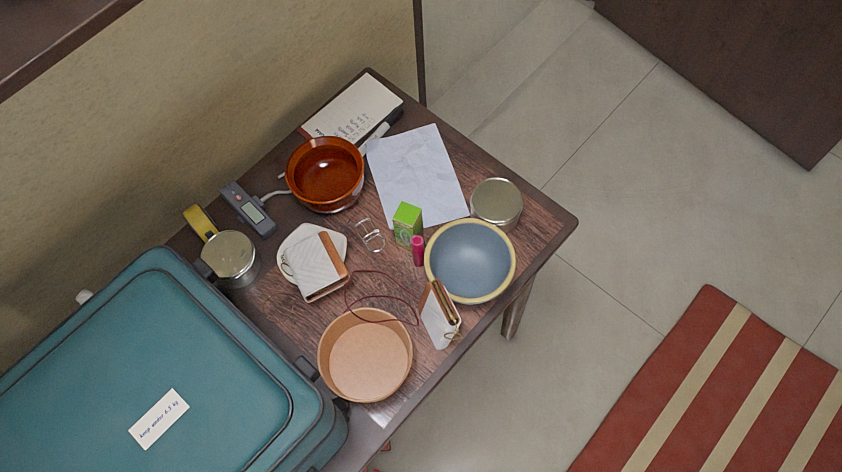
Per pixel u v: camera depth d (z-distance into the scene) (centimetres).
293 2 109.8
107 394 83.0
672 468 165.7
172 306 87.6
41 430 81.4
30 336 110.9
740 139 207.1
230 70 108.2
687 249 191.8
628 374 177.0
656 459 166.7
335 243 114.7
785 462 165.4
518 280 113.1
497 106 215.4
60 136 90.3
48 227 98.9
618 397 174.5
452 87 219.2
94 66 87.6
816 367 175.2
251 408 81.6
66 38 56.1
